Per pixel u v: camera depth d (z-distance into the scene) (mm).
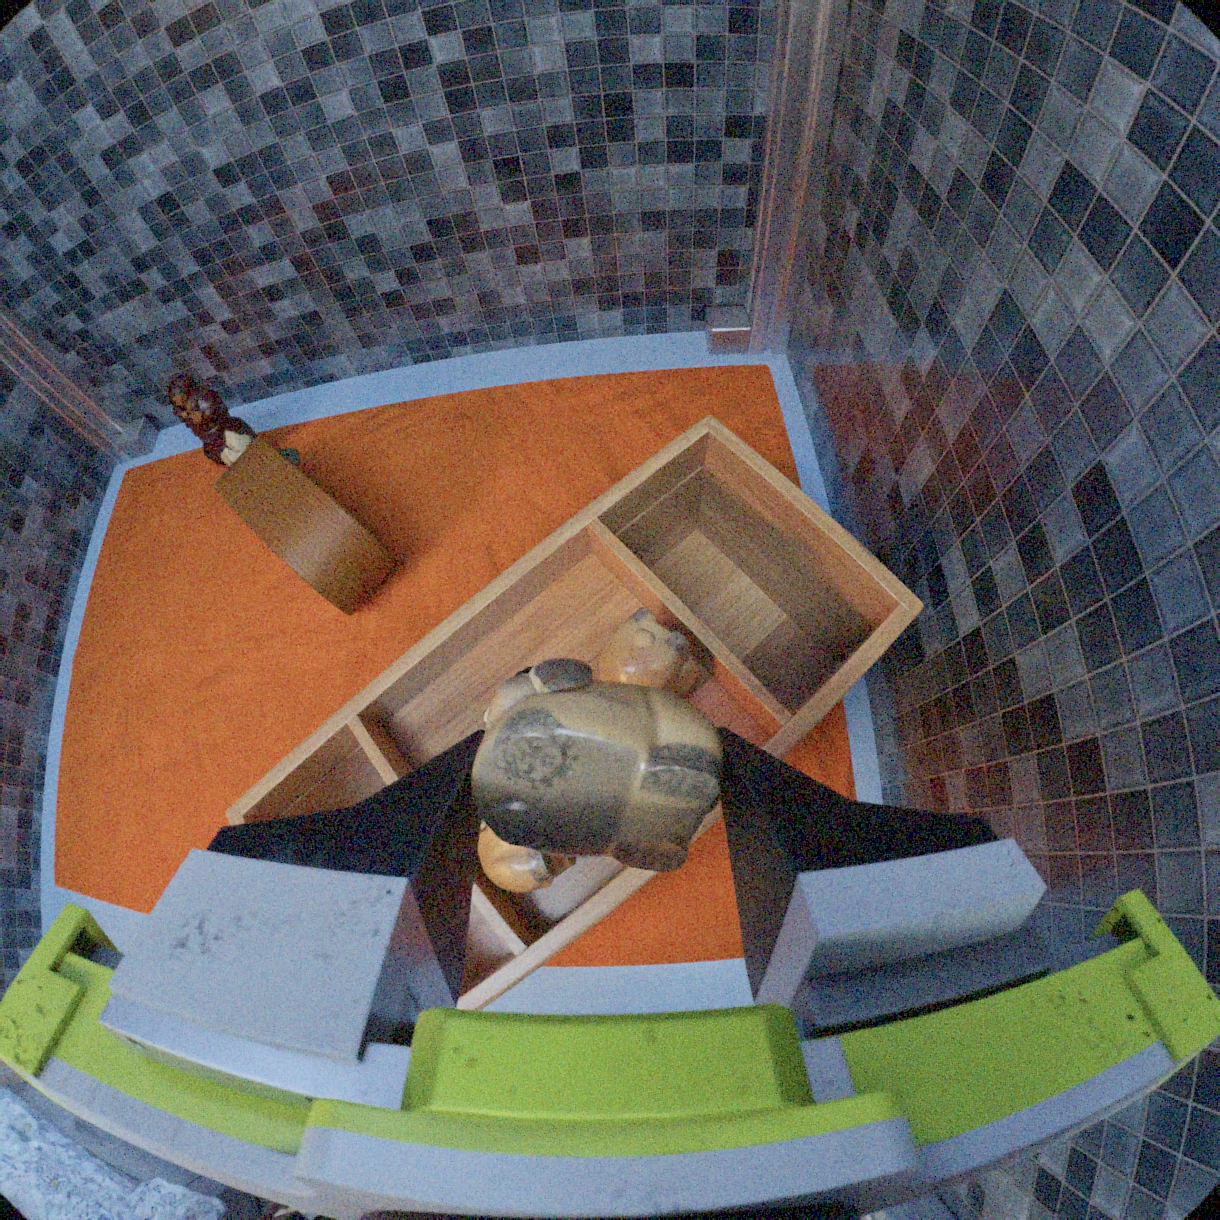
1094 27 76
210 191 330
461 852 101
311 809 294
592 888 248
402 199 386
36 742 439
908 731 343
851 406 393
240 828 80
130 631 494
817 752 404
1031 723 210
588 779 106
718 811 228
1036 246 158
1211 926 94
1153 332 114
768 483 282
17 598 430
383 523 504
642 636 234
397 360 565
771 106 311
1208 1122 62
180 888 63
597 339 563
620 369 545
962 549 265
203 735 447
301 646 466
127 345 457
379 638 462
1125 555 147
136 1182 621
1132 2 55
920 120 202
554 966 365
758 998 85
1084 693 174
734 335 517
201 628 485
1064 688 186
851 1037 57
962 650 272
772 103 308
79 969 55
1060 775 187
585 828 111
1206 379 98
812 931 64
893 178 250
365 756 295
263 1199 847
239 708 453
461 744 123
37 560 461
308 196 363
